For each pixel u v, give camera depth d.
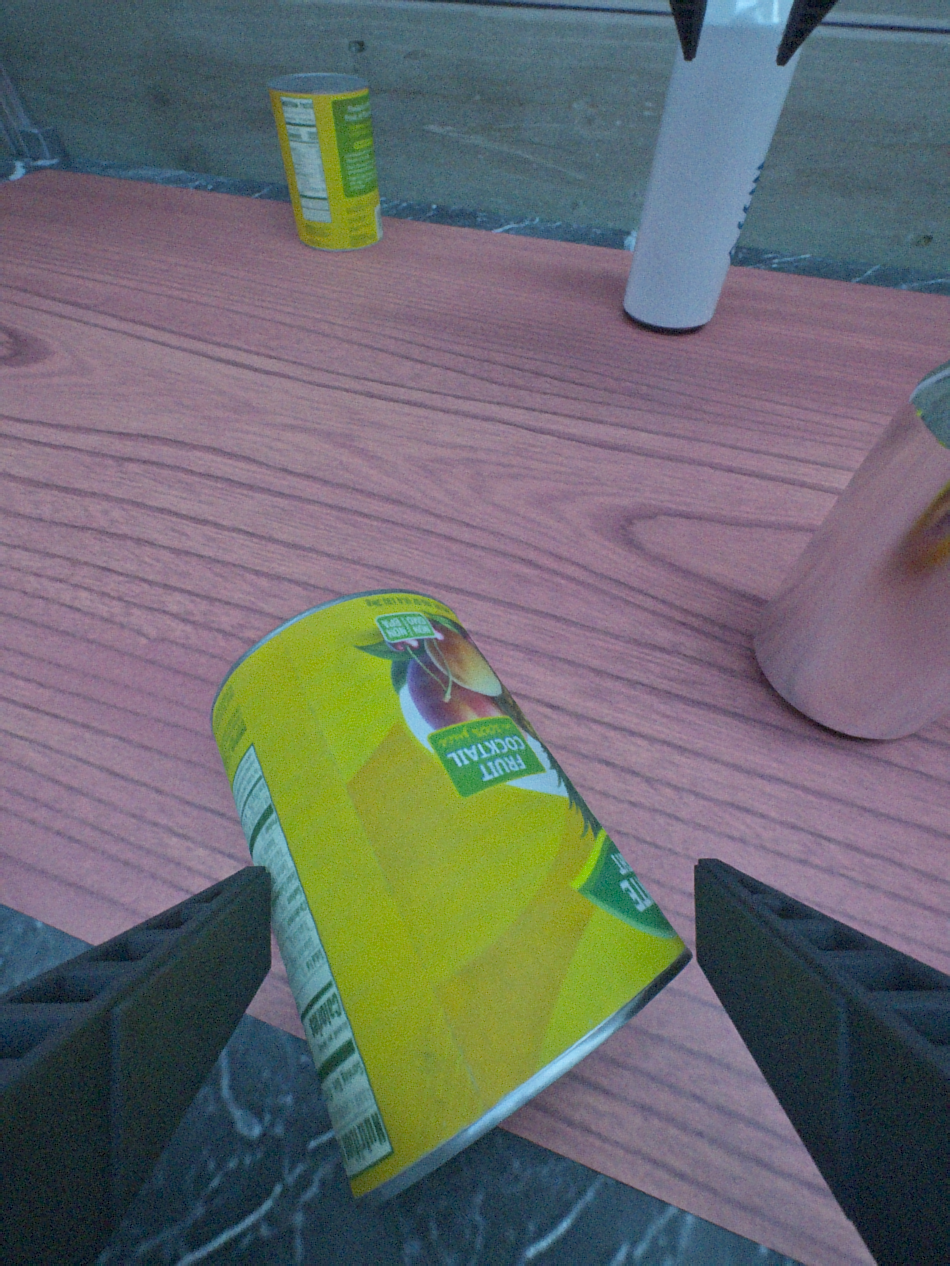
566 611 0.232
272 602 0.231
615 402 0.335
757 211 0.495
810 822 0.179
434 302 0.418
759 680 0.212
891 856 0.173
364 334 0.383
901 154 0.441
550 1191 0.127
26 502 0.266
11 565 0.241
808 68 0.423
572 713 0.201
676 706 0.204
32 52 0.587
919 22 0.391
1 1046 0.062
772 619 0.198
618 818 0.178
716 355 0.376
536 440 0.308
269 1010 0.145
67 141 0.646
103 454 0.291
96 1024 0.062
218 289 0.424
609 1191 0.127
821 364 0.371
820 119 0.441
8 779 0.181
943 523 0.132
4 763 0.185
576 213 0.540
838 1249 0.121
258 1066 0.140
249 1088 0.137
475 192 0.554
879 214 0.471
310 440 0.304
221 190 0.586
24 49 0.588
